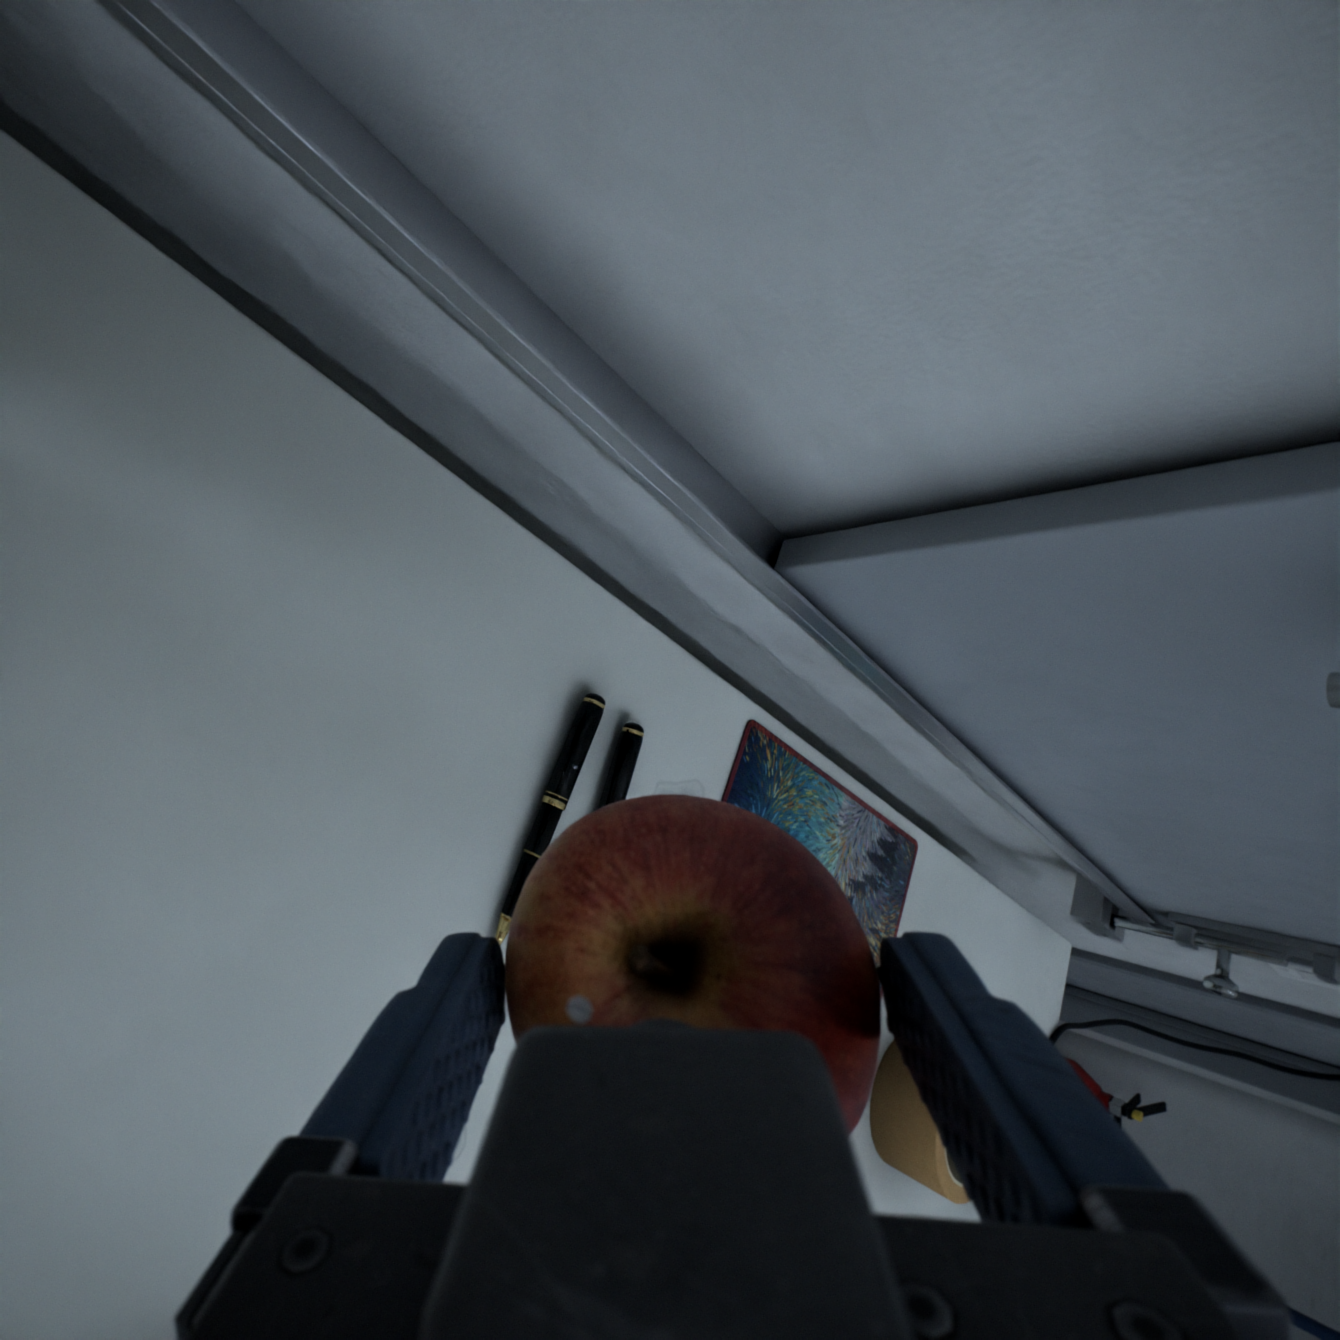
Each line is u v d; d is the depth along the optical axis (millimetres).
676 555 487
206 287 313
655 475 350
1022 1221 76
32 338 278
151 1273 290
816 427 330
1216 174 190
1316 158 180
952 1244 58
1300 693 315
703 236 267
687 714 464
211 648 310
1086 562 296
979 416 289
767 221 252
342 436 344
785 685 612
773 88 214
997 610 349
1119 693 371
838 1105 53
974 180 214
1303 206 189
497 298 312
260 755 319
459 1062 111
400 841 354
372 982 344
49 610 278
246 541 319
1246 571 267
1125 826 517
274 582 325
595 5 213
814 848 529
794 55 205
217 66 241
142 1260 288
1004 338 255
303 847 328
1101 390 258
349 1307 58
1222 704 344
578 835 133
